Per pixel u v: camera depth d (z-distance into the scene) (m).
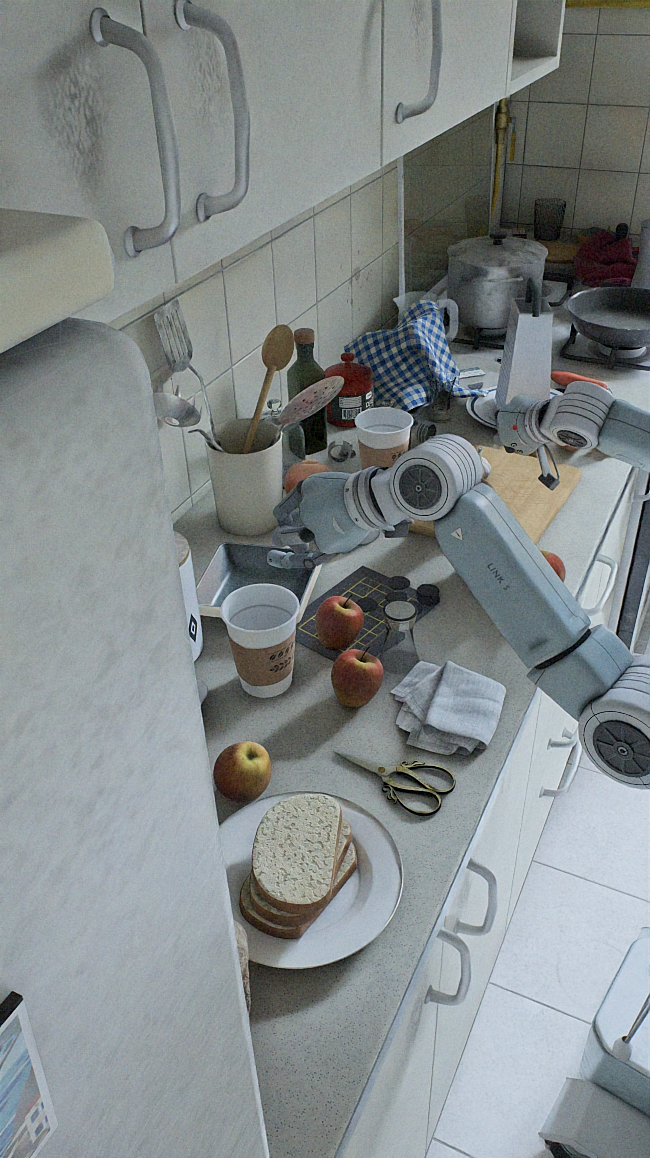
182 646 0.233
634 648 2.187
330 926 0.832
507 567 0.811
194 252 0.710
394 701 1.073
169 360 1.249
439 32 0.928
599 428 1.182
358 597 1.230
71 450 0.175
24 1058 0.205
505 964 1.769
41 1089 0.214
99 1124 0.254
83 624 0.192
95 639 0.197
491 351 1.918
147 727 0.226
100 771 0.211
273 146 0.777
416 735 1.021
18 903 0.195
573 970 1.755
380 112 0.949
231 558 1.280
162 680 0.227
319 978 0.800
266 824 0.877
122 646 0.207
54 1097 0.228
